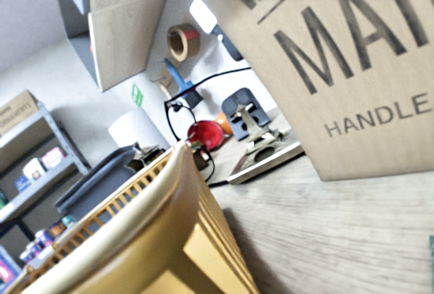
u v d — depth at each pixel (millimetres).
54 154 1085
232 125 414
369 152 85
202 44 539
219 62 543
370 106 72
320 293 60
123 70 746
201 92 703
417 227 52
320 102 90
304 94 94
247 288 50
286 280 77
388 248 55
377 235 64
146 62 831
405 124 64
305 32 73
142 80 1006
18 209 1009
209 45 523
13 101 962
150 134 490
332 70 76
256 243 114
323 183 121
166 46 662
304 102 97
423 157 63
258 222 133
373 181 90
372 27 53
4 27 869
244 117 210
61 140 1063
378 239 62
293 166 171
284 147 178
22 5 857
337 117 88
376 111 71
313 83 87
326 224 91
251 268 97
